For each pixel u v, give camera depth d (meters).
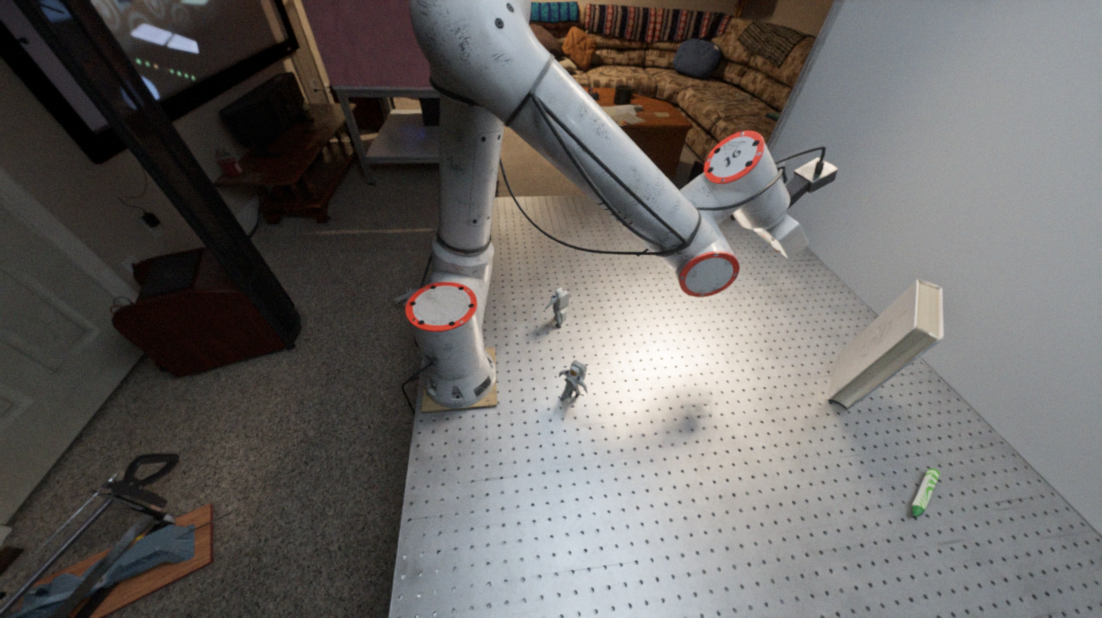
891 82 0.857
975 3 0.694
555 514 0.581
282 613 1.072
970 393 0.750
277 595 1.101
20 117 1.265
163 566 1.124
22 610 0.951
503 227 1.145
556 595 0.518
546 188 2.970
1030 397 0.660
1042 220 0.629
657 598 0.510
